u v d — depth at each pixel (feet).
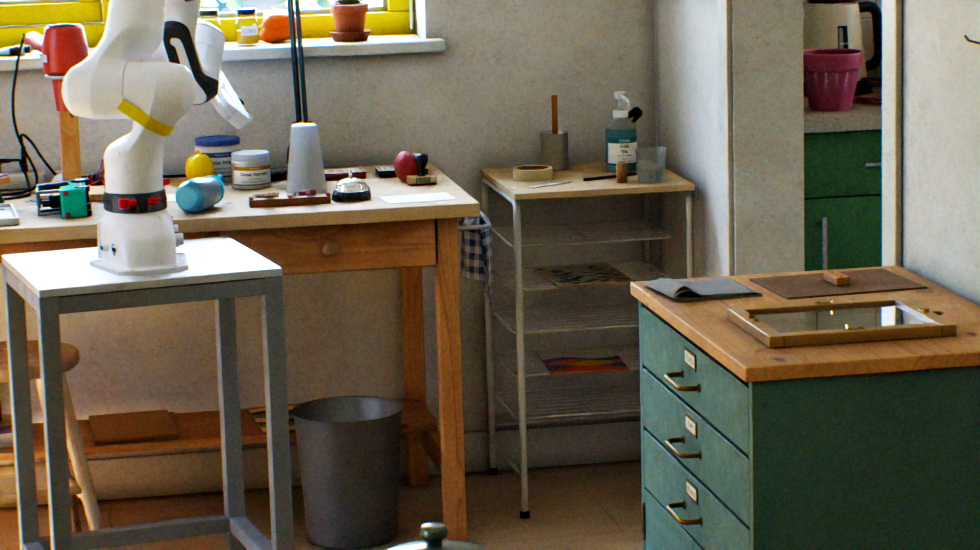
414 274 18.980
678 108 18.756
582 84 19.270
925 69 13.493
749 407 11.613
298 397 19.282
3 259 16.120
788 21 17.208
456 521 17.578
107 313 18.891
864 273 13.679
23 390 16.276
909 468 11.772
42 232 16.521
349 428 17.431
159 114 15.492
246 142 18.862
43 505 19.020
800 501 11.698
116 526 18.397
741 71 17.207
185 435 18.258
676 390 12.960
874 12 18.918
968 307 12.732
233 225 16.751
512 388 19.591
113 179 15.591
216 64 17.433
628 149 18.714
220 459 19.212
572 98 19.274
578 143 19.346
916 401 11.719
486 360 19.511
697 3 18.039
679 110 18.730
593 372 18.573
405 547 7.054
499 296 19.441
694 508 12.738
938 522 11.848
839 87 17.735
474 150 19.202
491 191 19.283
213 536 18.071
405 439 19.459
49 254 16.177
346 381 19.331
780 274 13.770
